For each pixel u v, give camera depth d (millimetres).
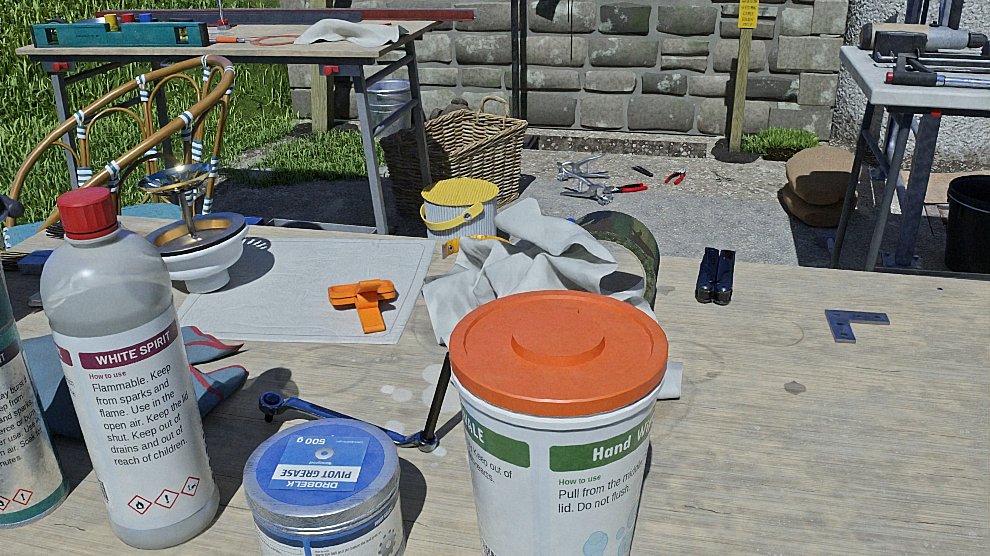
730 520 564
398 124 4215
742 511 571
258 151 4104
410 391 718
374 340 797
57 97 2510
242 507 587
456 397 708
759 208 3244
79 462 636
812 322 809
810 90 3929
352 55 2189
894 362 739
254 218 2874
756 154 3859
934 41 2289
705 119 4117
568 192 3402
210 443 656
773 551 536
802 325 805
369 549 505
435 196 2728
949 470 602
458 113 3437
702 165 3737
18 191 2048
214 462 634
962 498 574
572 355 426
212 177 1978
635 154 4155
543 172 3696
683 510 574
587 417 404
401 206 3243
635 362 429
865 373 724
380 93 4109
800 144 3733
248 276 934
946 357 744
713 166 3721
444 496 594
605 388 404
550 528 443
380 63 4412
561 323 455
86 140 2105
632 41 4043
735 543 544
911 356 747
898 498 577
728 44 3938
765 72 3963
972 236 2582
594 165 3768
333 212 3314
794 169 3114
